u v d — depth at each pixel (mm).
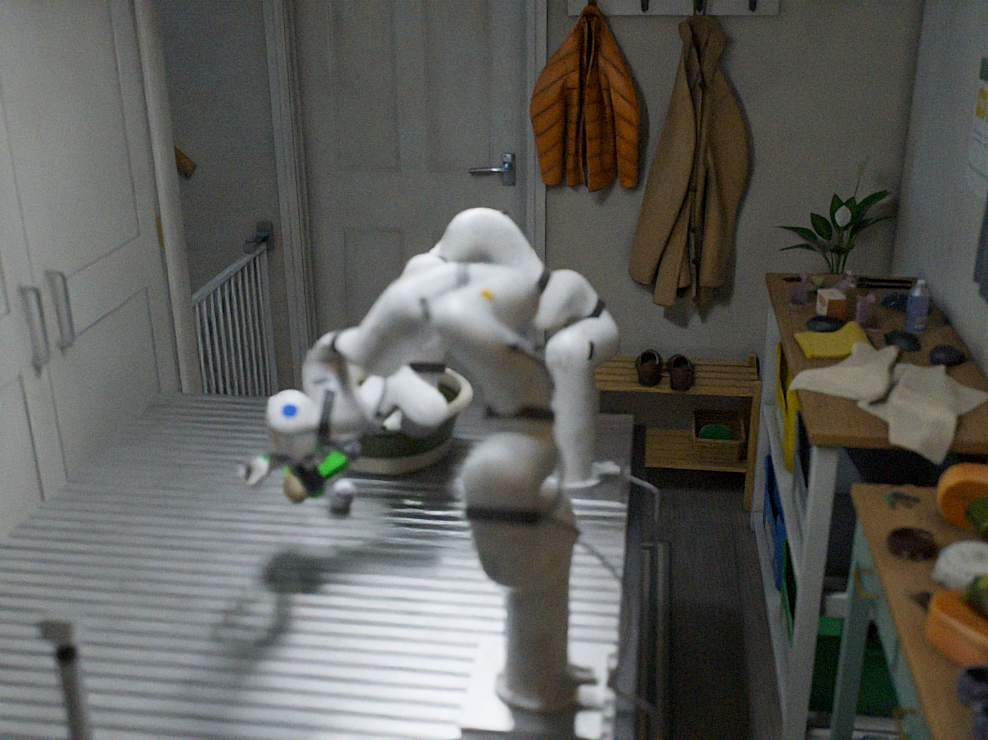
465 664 1688
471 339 1390
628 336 3728
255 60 3565
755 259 3570
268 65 3549
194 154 3712
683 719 2643
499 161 3637
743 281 3602
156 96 2769
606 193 3560
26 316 2266
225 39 3554
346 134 3683
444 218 3736
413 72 3571
